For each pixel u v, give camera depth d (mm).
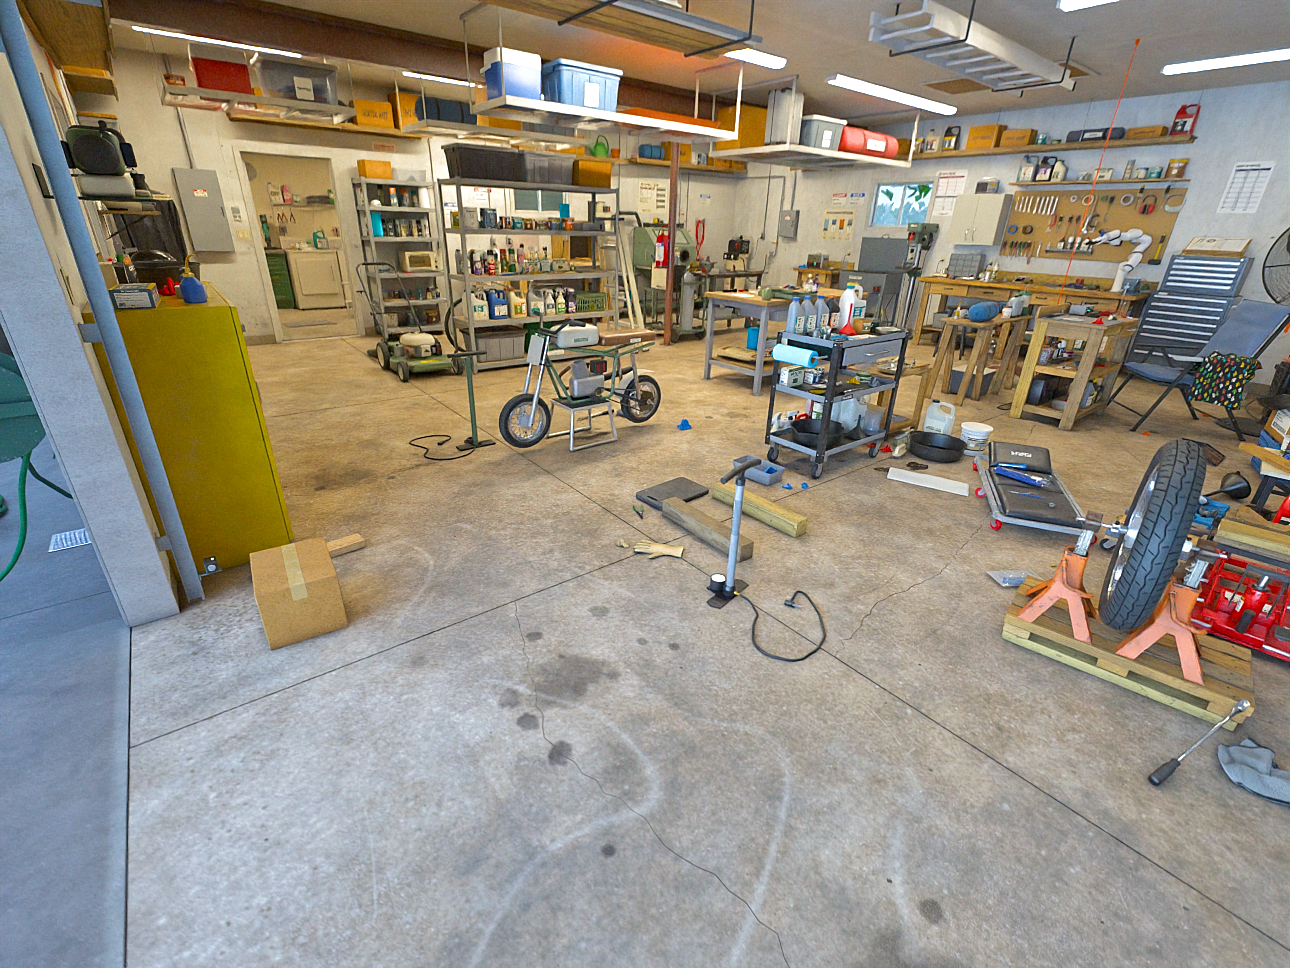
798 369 3745
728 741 1808
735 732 1840
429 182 7151
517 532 2977
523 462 3836
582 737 1806
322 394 5148
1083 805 1638
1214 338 4814
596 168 6098
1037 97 6439
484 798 1607
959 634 2320
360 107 6589
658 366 6516
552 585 2553
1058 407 4852
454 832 1516
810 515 3243
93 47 3722
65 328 1841
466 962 1252
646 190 9579
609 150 8945
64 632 2185
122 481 2058
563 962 1257
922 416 5035
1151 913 1381
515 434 3902
